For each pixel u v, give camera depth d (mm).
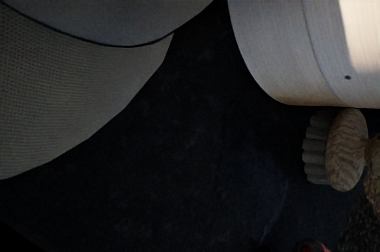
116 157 168
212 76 213
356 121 299
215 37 211
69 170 152
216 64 215
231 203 240
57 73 120
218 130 222
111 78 143
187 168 205
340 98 217
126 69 150
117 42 137
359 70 178
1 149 110
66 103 127
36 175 141
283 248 301
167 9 118
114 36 127
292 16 183
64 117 128
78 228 157
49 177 145
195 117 206
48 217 147
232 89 228
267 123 263
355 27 160
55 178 147
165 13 120
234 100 231
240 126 239
